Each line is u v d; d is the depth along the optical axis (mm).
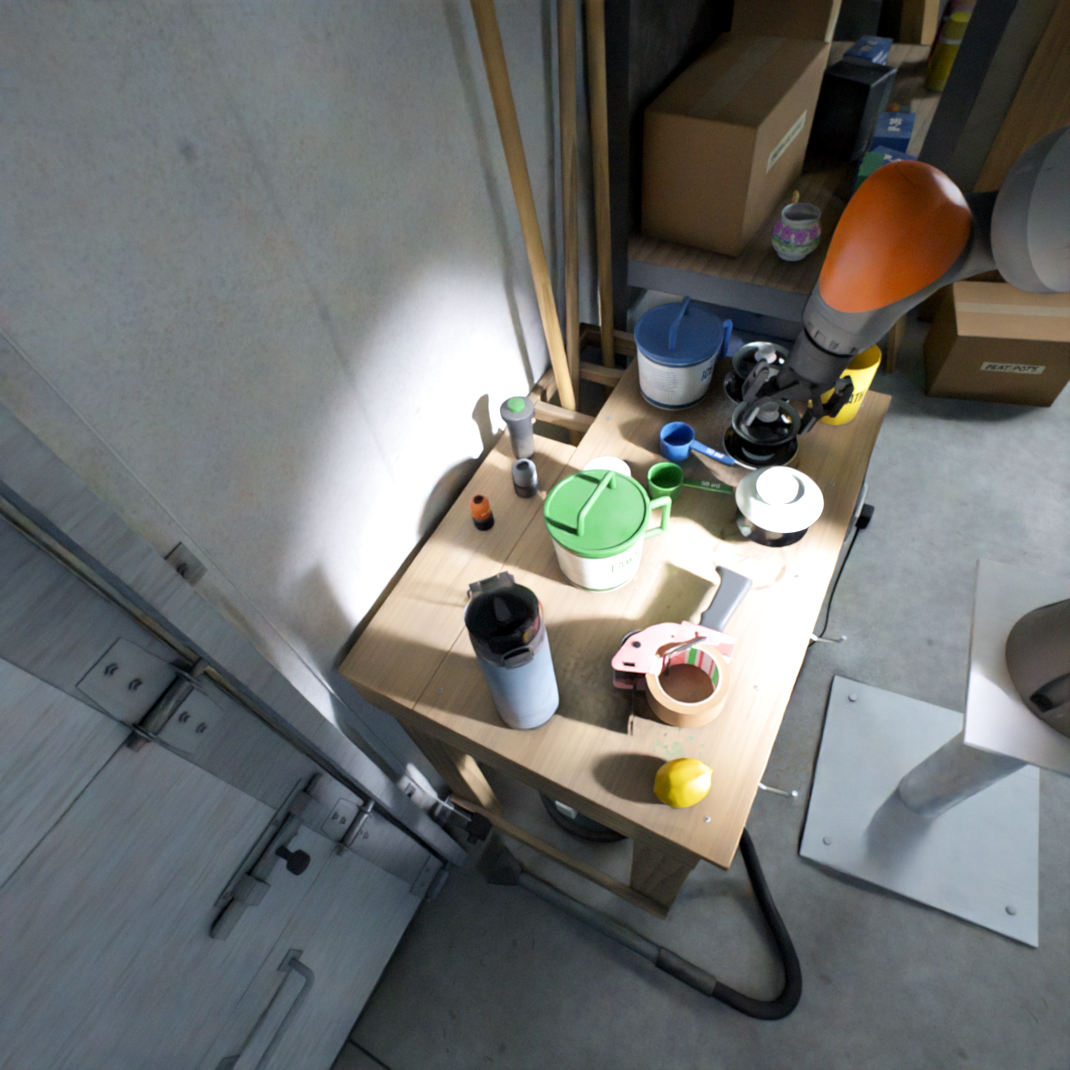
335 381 760
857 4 2044
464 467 1103
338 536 865
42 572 477
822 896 1458
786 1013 1331
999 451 2054
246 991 949
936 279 724
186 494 632
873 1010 1341
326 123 628
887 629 1779
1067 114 1876
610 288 1184
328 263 690
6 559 452
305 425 742
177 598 547
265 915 922
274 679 698
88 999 672
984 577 1082
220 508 674
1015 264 599
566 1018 1391
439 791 1525
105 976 681
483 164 865
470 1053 1377
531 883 1508
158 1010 781
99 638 536
